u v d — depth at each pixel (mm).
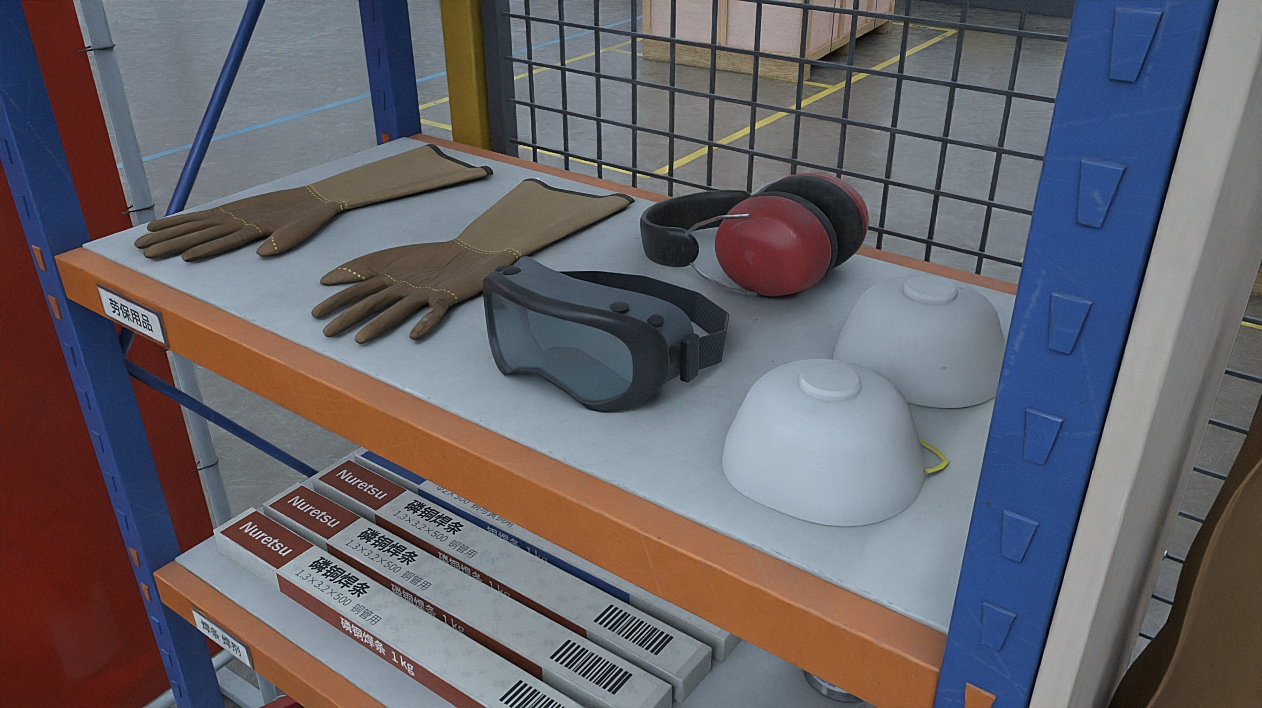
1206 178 322
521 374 713
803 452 559
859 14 913
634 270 863
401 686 942
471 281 814
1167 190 339
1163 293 344
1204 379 568
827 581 532
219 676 2144
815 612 512
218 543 1099
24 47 833
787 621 525
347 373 719
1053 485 400
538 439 643
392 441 685
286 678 974
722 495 592
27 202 881
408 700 928
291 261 882
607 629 963
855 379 584
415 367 722
